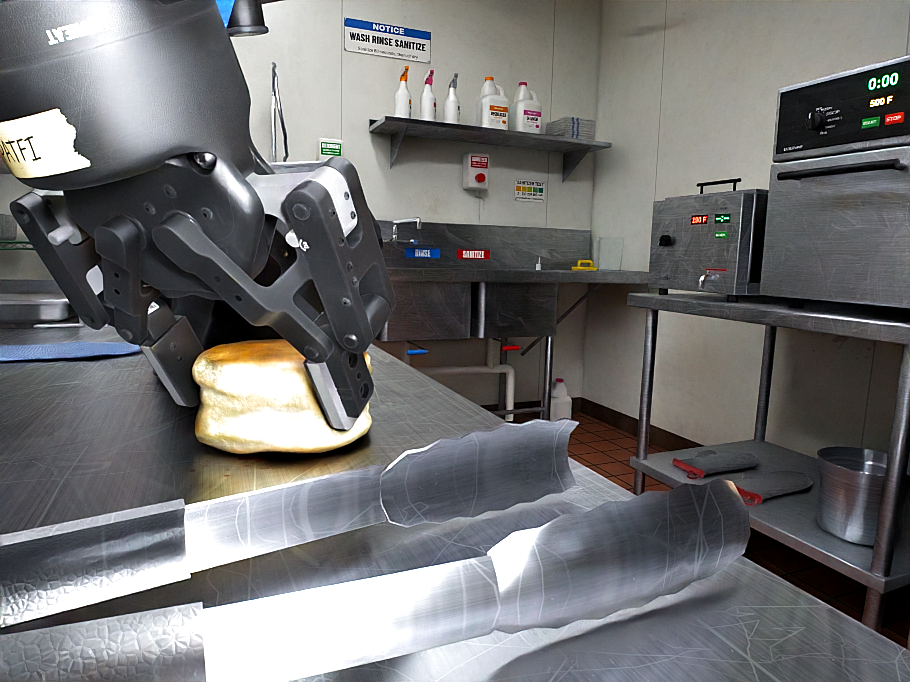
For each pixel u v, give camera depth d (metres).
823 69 2.212
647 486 2.580
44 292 0.989
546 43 3.342
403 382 0.386
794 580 1.824
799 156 1.535
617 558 0.127
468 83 3.199
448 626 0.112
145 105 0.152
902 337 1.274
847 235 1.423
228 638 0.098
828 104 1.450
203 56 0.161
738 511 0.145
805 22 2.269
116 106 0.149
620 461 2.893
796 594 0.148
